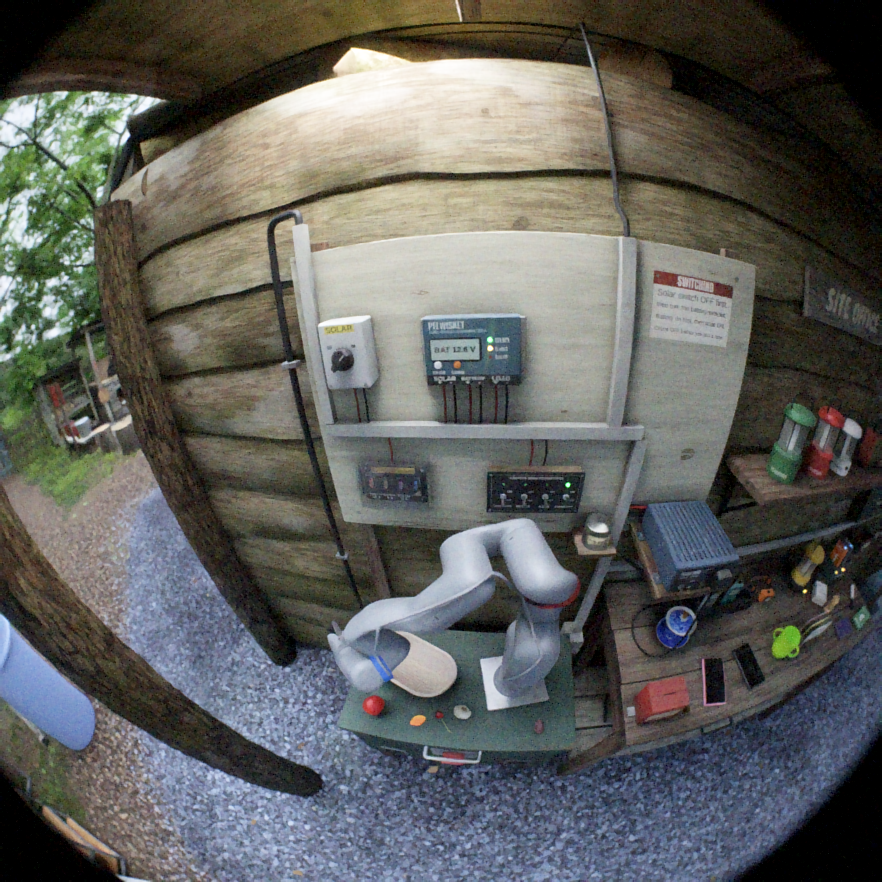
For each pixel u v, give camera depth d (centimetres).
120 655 34.0
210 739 44.9
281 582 121.7
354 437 76.6
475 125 46.3
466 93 43.2
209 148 52.8
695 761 63.3
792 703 55.7
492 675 84.0
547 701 74.1
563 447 68.7
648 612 75.8
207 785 69.7
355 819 70.2
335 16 30.9
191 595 178.5
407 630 54.4
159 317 77.1
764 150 29.4
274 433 85.8
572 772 75.1
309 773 81.1
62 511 249.7
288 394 80.3
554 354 60.4
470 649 94.6
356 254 58.0
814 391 51.0
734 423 61.5
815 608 48.2
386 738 68.6
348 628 59.7
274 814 65.9
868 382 40.0
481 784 85.1
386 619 55.7
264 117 48.9
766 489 49.4
